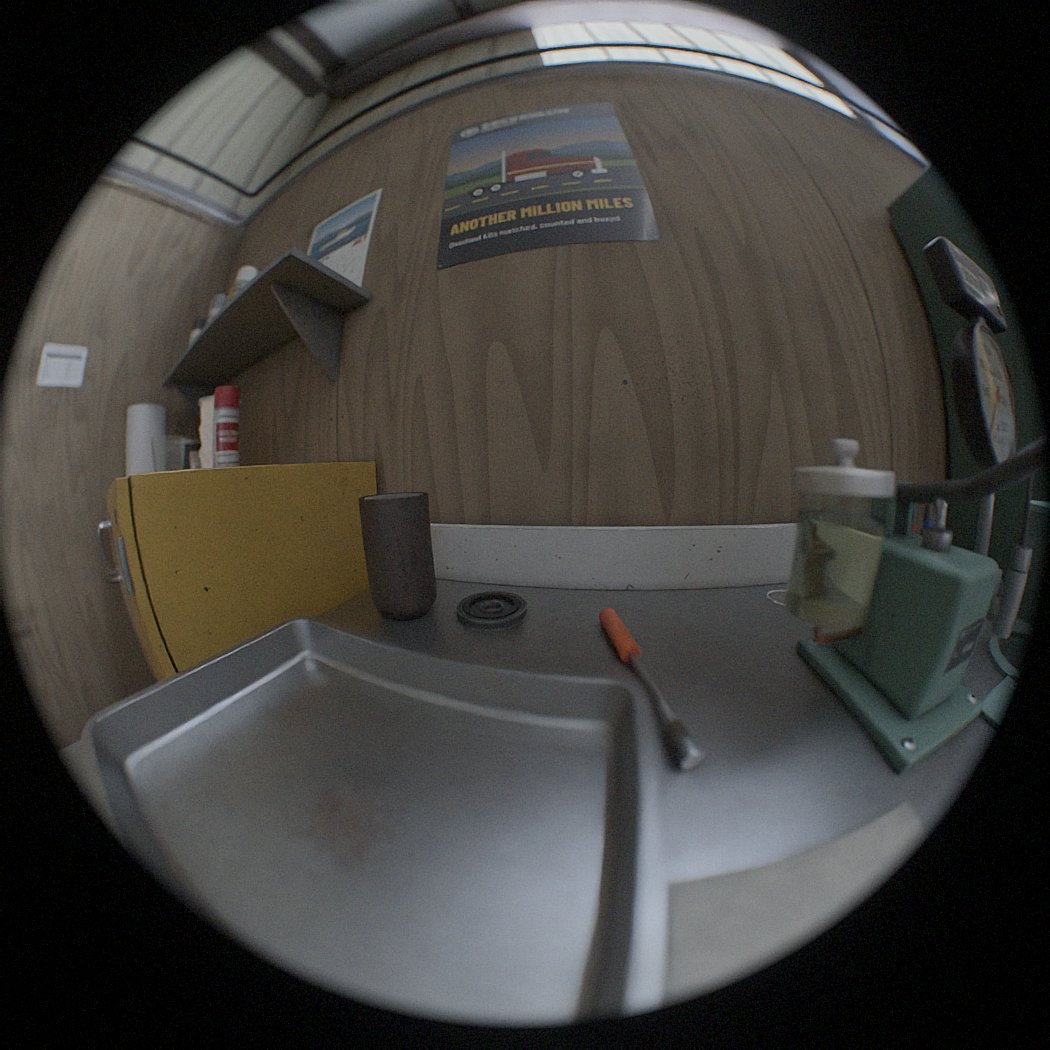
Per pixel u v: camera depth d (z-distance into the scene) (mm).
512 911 51
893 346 270
